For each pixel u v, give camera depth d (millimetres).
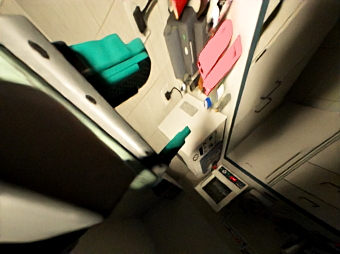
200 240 1501
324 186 758
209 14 407
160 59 592
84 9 422
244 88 512
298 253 931
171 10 511
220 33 364
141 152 86
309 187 779
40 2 389
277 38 448
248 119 786
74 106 63
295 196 791
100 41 76
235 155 1003
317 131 837
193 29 444
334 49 730
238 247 1269
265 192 883
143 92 632
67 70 61
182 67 539
